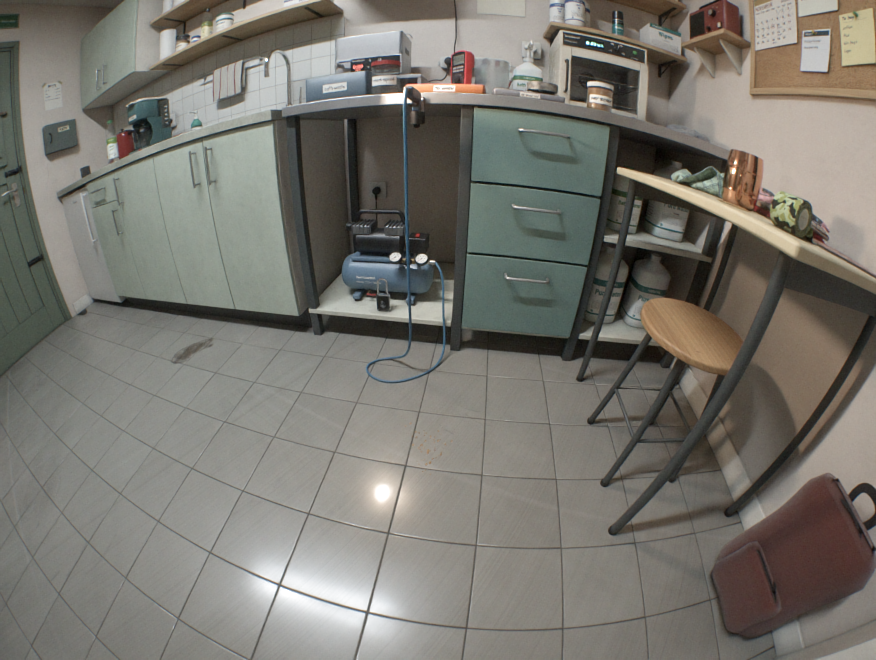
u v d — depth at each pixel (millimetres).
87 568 344
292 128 887
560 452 843
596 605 458
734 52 493
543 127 784
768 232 250
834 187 311
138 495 593
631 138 1037
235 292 1246
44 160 902
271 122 857
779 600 204
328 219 1408
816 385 394
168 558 475
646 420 624
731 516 550
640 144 1194
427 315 1224
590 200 870
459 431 922
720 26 457
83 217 1177
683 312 642
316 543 606
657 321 605
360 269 1249
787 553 247
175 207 1064
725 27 442
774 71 378
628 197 746
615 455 814
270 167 943
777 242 235
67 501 470
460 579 551
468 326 1172
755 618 224
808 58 237
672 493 670
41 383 838
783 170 481
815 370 404
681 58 781
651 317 619
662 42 792
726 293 812
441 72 1193
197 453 769
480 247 1012
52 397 791
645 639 355
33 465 497
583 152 799
